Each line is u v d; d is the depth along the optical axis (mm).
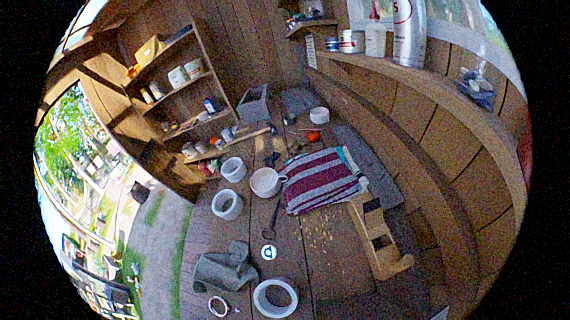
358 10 220
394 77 132
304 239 303
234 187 481
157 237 1145
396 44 119
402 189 284
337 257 249
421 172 176
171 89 951
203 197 1536
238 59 899
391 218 271
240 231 352
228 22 663
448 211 102
